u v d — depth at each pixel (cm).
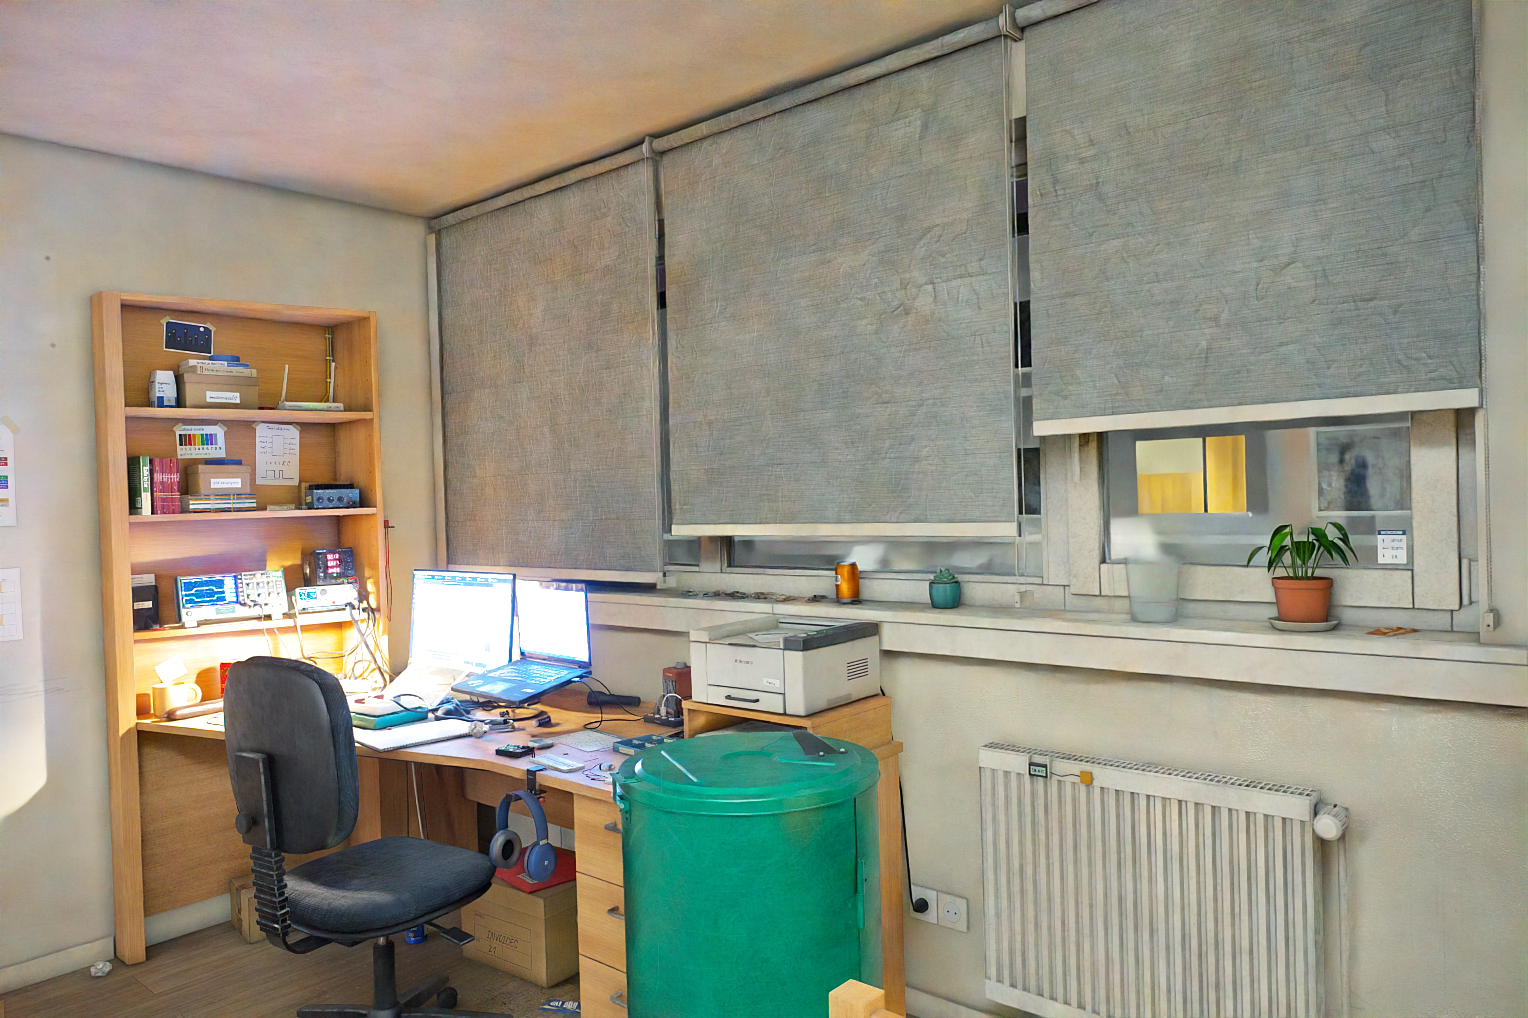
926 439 260.2
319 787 221.5
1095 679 237.1
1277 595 214.1
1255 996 207.3
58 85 270.8
